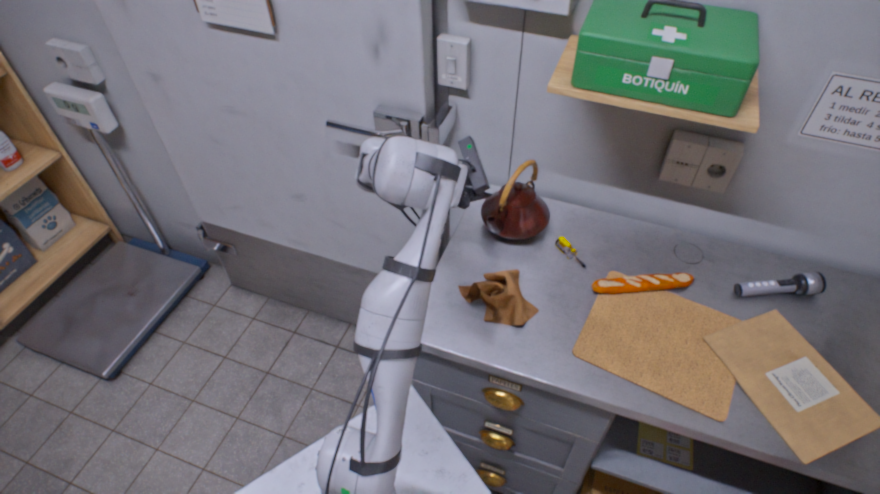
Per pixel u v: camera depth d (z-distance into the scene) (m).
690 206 1.378
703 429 1.054
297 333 2.260
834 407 1.080
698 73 0.924
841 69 1.037
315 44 1.324
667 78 0.944
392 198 0.727
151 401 2.054
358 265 1.946
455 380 1.298
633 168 1.358
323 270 2.051
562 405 1.204
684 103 0.970
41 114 2.059
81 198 2.396
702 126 1.217
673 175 1.283
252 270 2.248
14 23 1.800
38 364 2.158
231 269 2.307
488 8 1.197
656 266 1.332
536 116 1.350
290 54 1.373
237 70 1.476
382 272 0.751
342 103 1.428
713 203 1.348
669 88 0.960
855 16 0.968
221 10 1.325
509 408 1.250
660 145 1.287
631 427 1.451
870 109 1.067
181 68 1.547
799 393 1.100
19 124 2.136
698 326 1.209
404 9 1.175
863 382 1.122
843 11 0.970
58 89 1.864
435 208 0.734
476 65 1.308
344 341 2.234
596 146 1.351
